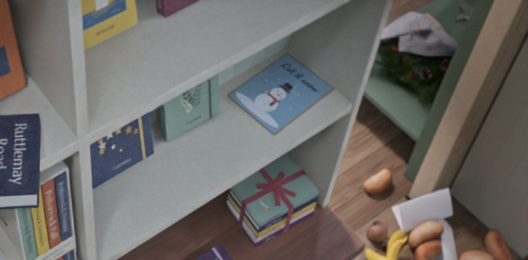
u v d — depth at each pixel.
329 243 1.564
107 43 1.062
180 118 1.320
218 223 1.595
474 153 2.572
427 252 2.517
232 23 1.087
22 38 0.979
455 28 3.030
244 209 1.535
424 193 2.667
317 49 1.415
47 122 0.969
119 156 1.265
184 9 1.107
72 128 0.953
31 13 0.908
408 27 3.028
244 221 1.557
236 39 1.066
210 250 1.519
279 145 1.330
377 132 2.939
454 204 2.724
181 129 1.335
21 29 0.967
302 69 1.443
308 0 1.119
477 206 2.661
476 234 2.643
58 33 0.856
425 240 2.561
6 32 0.941
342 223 1.595
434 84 2.755
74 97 0.898
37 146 0.911
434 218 2.592
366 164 2.840
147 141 1.288
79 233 1.131
